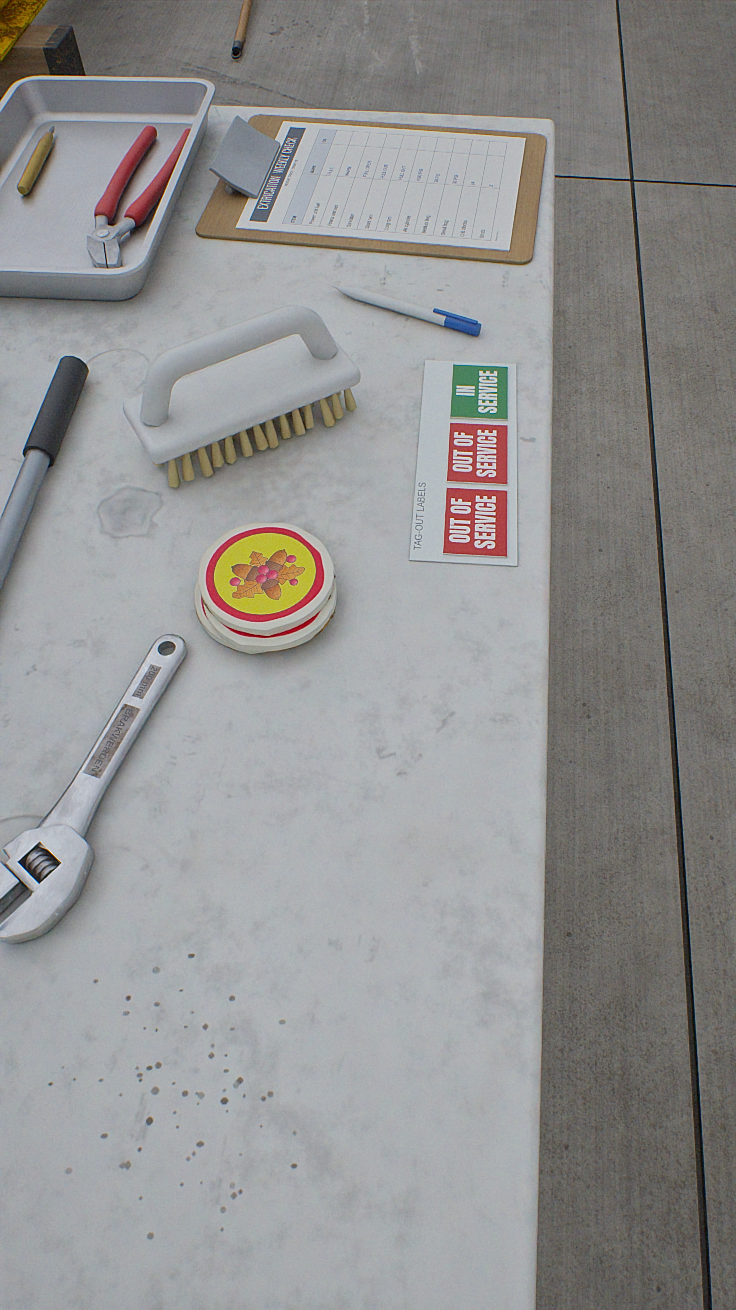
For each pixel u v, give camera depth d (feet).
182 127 2.988
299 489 2.095
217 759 1.719
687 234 6.700
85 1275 1.272
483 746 1.724
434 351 2.353
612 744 4.395
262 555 1.884
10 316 2.471
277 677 1.816
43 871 1.556
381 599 1.918
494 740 1.730
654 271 6.454
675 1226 3.300
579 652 4.688
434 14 8.823
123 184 2.748
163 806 1.668
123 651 1.858
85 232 2.662
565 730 4.441
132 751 1.731
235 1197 1.324
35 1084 1.412
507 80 8.049
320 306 2.465
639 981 3.785
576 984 3.784
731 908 3.945
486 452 2.136
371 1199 1.319
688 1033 3.704
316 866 1.600
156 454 1.976
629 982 3.783
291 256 2.595
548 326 2.406
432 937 1.528
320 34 8.623
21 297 2.506
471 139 2.904
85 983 1.496
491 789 1.675
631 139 7.457
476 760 1.708
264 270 2.561
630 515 5.193
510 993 1.476
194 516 2.056
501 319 2.421
